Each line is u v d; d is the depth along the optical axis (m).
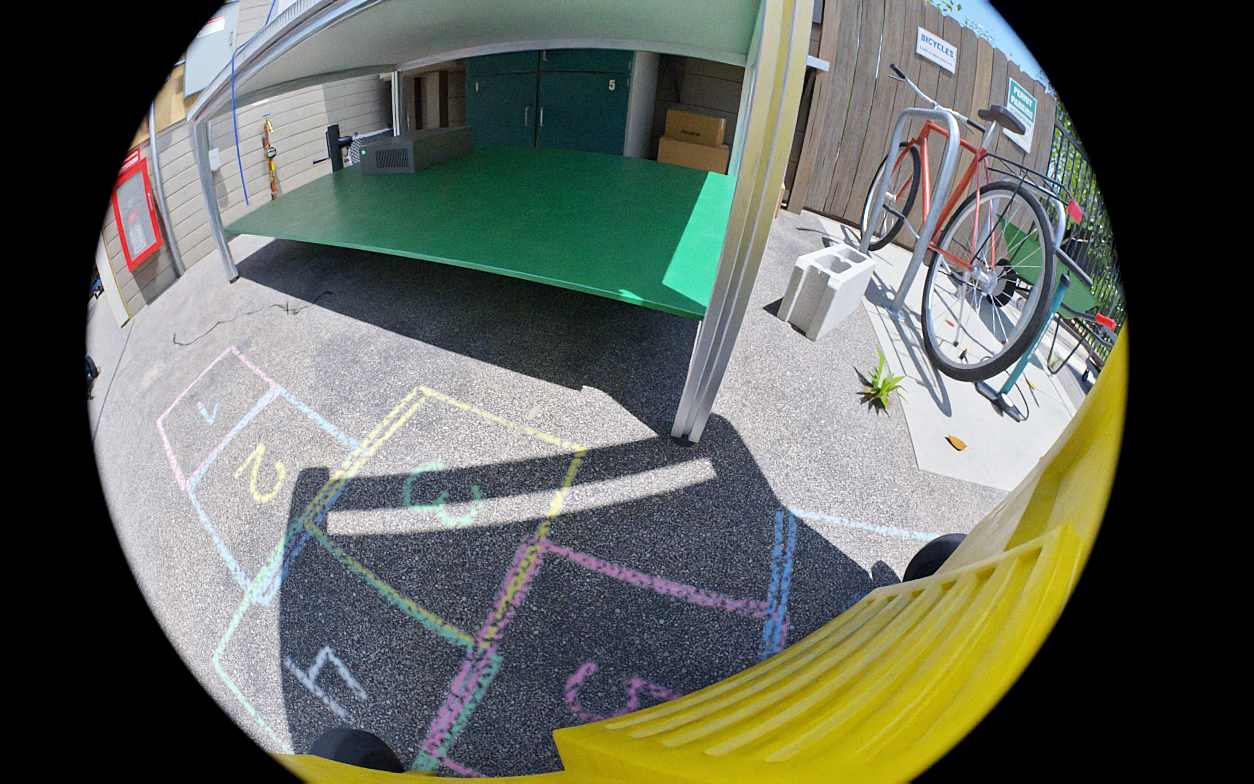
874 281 1.334
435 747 0.232
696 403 0.587
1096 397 0.101
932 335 0.938
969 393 0.809
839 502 0.555
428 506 0.508
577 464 0.601
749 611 0.417
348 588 0.376
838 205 1.954
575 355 0.808
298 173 1.759
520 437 0.632
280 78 0.721
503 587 0.430
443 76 1.905
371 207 0.863
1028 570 0.068
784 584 0.446
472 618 0.388
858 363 0.874
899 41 1.110
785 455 0.636
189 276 1.062
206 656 0.164
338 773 0.069
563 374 0.761
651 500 0.559
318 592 0.354
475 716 0.281
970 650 0.058
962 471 0.583
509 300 0.954
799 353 0.882
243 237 1.401
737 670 0.350
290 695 0.208
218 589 0.274
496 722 0.280
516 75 1.552
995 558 0.106
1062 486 0.114
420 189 0.981
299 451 0.531
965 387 0.830
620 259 0.647
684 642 0.386
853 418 0.716
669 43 1.102
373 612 0.360
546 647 0.372
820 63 1.127
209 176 0.696
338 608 0.347
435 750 0.228
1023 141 0.961
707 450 0.640
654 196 0.987
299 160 1.719
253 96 0.724
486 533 0.490
